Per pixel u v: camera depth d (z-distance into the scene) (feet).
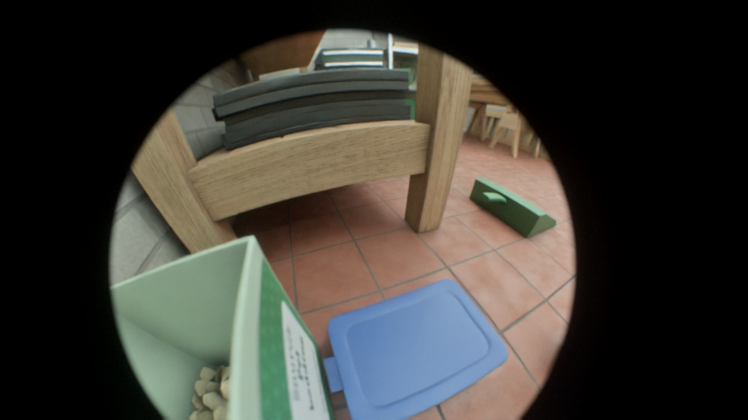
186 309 0.413
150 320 0.398
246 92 0.756
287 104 0.909
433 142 0.843
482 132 4.381
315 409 0.386
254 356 0.210
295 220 1.643
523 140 3.762
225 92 0.719
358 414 0.430
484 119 4.160
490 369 0.448
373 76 0.854
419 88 0.755
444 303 0.649
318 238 1.399
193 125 1.143
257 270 0.315
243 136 0.929
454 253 1.130
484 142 4.281
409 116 1.090
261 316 0.272
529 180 2.057
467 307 0.614
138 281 0.306
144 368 0.374
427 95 0.730
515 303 0.804
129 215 0.557
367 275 1.082
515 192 1.752
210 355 0.626
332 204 1.786
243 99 0.786
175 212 0.710
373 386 0.485
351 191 1.971
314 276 1.123
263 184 0.821
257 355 0.218
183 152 0.640
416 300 0.673
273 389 0.223
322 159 0.820
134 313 0.361
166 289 0.349
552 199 1.613
